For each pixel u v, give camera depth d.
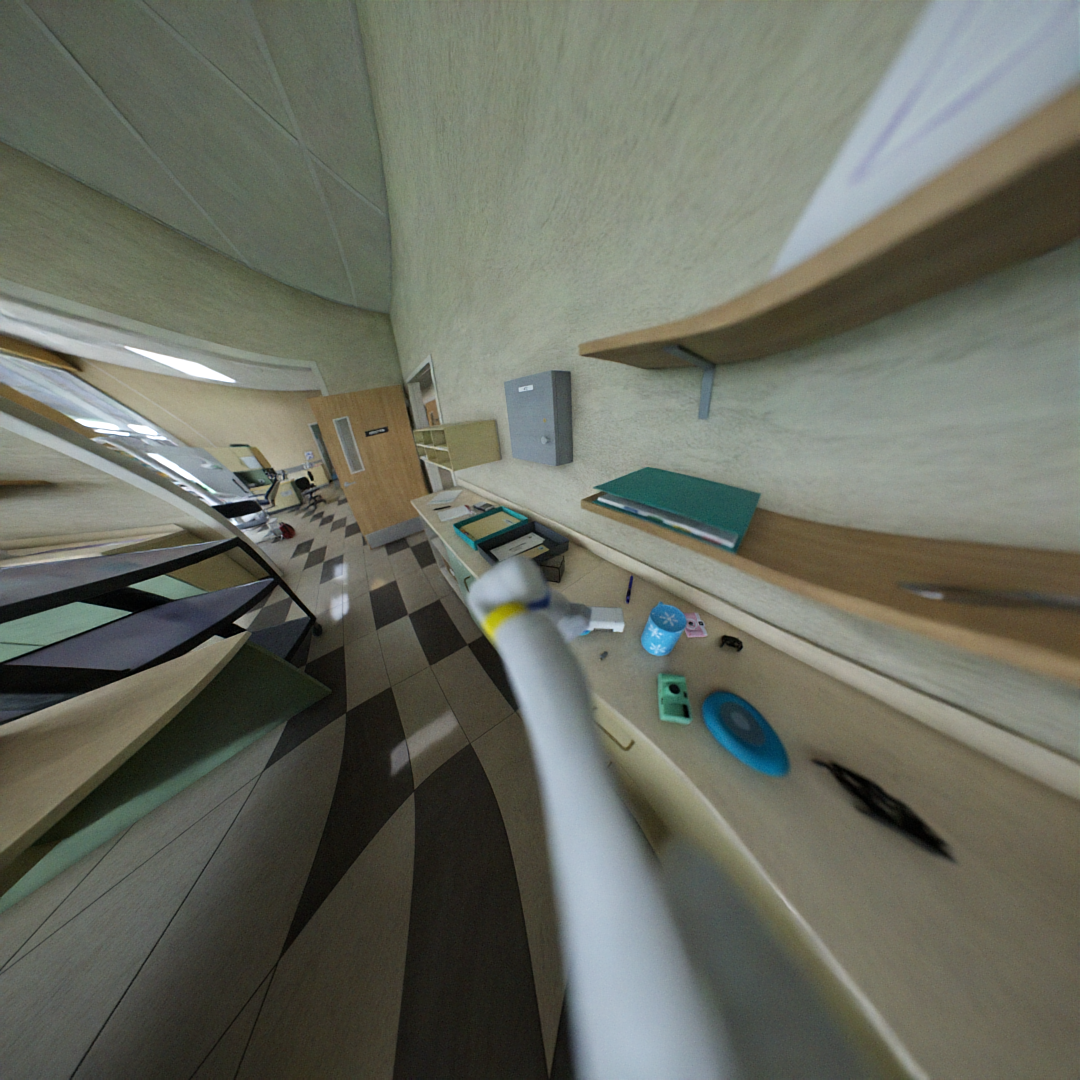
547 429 0.823
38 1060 0.717
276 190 1.247
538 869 0.692
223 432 5.589
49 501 1.600
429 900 0.685
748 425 0.421
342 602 1.991
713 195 0.357
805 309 0.216
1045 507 0.289
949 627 0.205
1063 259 0.257
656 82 0.387
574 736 0.137
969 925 0.291
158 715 0.647
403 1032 0.610
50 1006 0.757
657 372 0.527
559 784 0.121
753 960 0.102
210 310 1.596
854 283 0.197
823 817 0.319
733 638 0.538
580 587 0.834
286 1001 0.660
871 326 0.299
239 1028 0.660
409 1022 0.614
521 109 0.544
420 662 1.450
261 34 0.953
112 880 0.869
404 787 0.855
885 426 0.311
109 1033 0.708
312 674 1.325
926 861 0.310
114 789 0.877
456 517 1.461
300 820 0.838
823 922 0.275
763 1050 0.089
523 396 0.847
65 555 1.466
